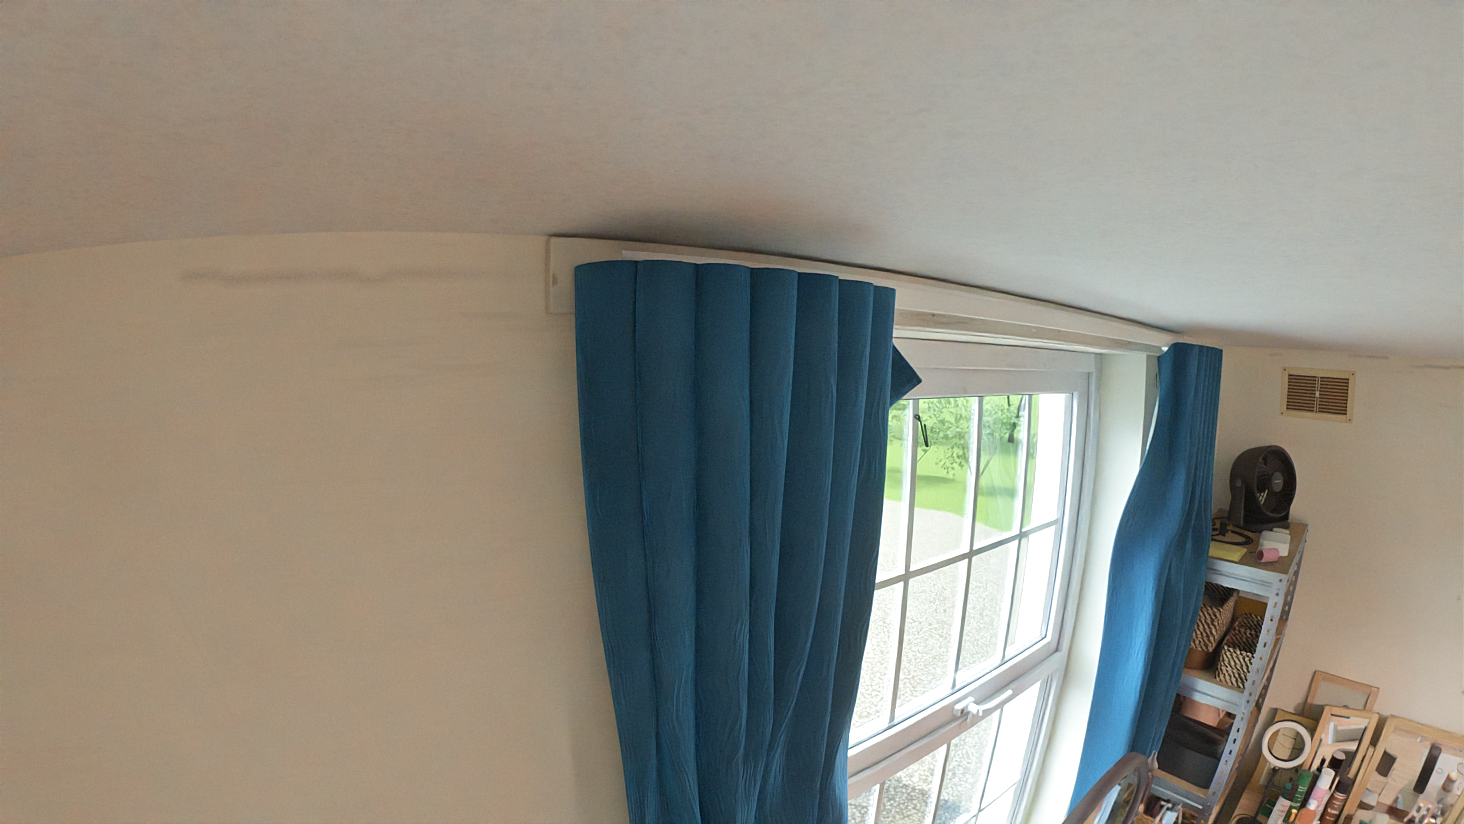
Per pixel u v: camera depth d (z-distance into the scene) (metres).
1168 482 1.083
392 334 0.403
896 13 0.146
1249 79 0.135
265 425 0.357
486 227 0.412
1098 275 0.576
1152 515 1.103
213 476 0.337
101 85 0.109
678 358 0.388
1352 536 1.236
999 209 0.359
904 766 1.015
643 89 0.203
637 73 0.189
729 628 0.431
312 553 0.383
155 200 0.222
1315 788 1.103
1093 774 1.194
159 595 0.314
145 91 0.124
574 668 0.512
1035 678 1.270
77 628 0.272
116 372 0.286
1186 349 1.007
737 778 0.450
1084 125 0.207
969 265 0.587
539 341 0.466
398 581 0.422
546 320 0.467
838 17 0.151
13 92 0.086
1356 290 0.417
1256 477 1.393
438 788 0.448
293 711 0.377
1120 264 0.500
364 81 0.166
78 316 0.263
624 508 0.398
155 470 0.310
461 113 0.208
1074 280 0.628
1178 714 1.398
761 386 0.414
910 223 0.420
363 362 0.393
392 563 0.419
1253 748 1.476
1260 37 0.110
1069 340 0.885
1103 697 1.185
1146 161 0.233
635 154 0.278
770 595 0.448
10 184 0.138
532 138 0.246
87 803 0.262
